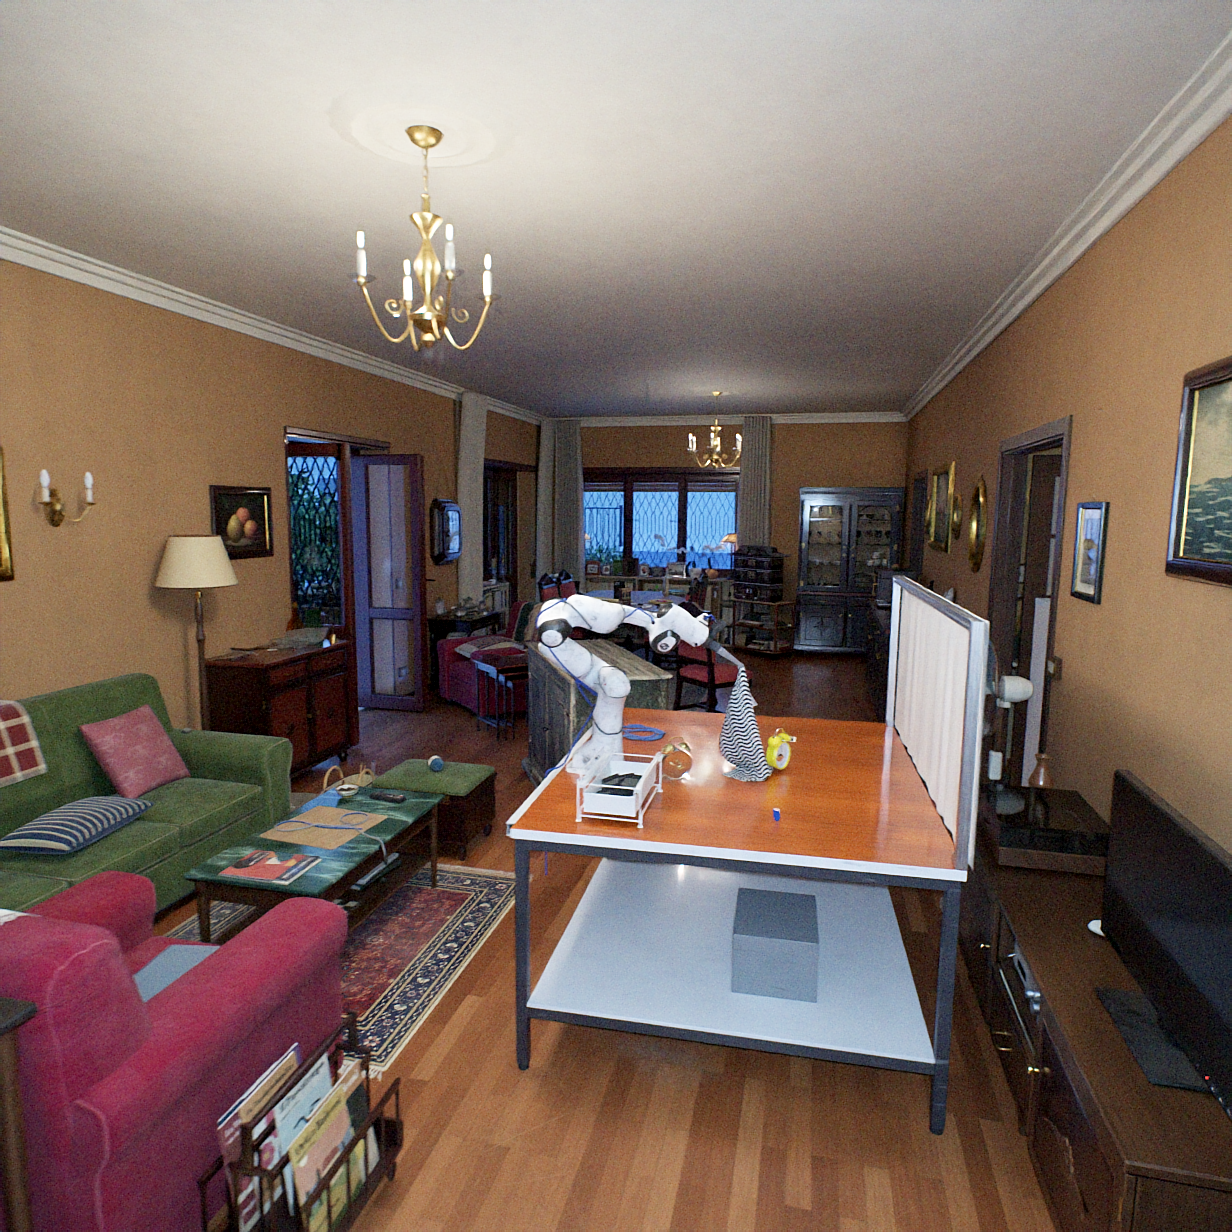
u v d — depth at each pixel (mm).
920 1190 2124
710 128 2532
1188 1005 1630
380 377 6723
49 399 3839
